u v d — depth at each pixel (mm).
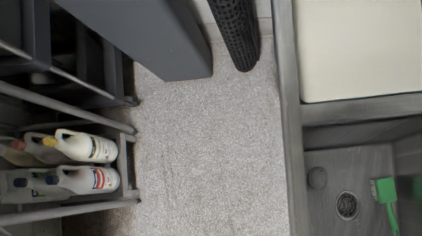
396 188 691
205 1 1039
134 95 1296
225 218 1270
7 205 1033
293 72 375
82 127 1287
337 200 698
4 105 1051
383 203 644
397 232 634
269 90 1302
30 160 975
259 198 1275
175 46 970
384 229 695
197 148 1285
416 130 549
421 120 433
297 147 369
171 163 1281
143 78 1301
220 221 1269
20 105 1076
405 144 627
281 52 377
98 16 758
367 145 701
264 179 1280
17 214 678
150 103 1295
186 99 1297
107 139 1108
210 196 1274
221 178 1279
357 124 404
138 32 857
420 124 474
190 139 1287
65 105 854
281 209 1273
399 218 687
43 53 774
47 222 1192
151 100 1296
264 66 1308
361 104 377
